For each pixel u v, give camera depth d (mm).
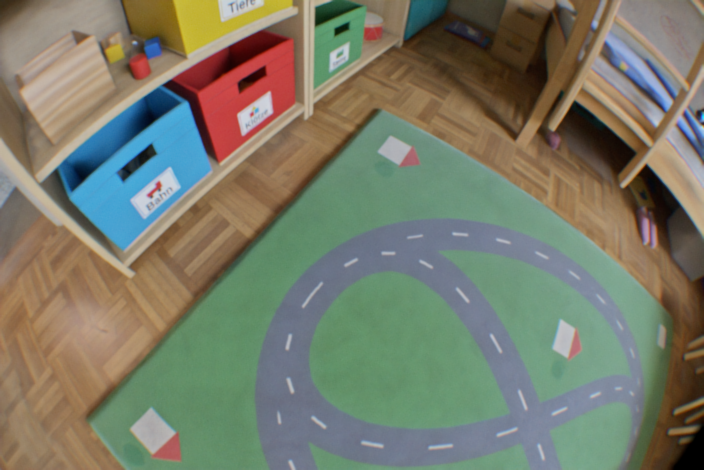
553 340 465
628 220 654
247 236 658
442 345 500
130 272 572
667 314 375
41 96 286
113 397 402
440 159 788
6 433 231
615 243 604
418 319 537
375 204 703
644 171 822
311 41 694
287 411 432
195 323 524
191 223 675
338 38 816
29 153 338
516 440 339
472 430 379
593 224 656
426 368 474
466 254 620
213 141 636
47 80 284
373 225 670
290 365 488
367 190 726
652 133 413
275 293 572
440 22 1479
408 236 652
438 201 709
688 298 363
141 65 411
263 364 487
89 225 493
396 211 692
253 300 561
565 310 504
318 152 810
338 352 504
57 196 381
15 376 358
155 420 391
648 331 380
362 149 804
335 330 530
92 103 378
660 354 302
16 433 250
